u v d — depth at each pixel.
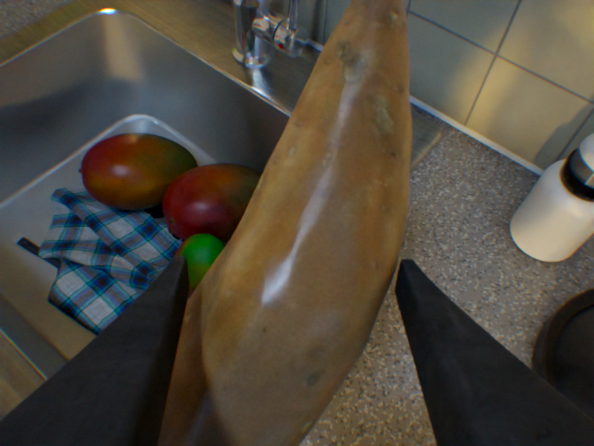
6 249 0.656
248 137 0.648
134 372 0.109
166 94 0.718
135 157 0.616
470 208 0.506
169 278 0.141
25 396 0.394
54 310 0.614
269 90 0.582
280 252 0.137
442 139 0.554
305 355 0.136
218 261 0.157
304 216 0.136
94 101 0.724
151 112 0.779
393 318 0.441
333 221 0.136
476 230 0.492
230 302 0.139
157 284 0.138
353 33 0.139
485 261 0.474
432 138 0.549
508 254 0.479
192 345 0.147
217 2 0.663
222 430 0.141
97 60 0.692
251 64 0.597
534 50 0.449
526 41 0.449
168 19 0.644
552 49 0.438
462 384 0.110
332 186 0.136
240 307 0.137
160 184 0.631
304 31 0.545
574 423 0.101
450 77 0.527
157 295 0.134
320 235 0.136
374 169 0.139
